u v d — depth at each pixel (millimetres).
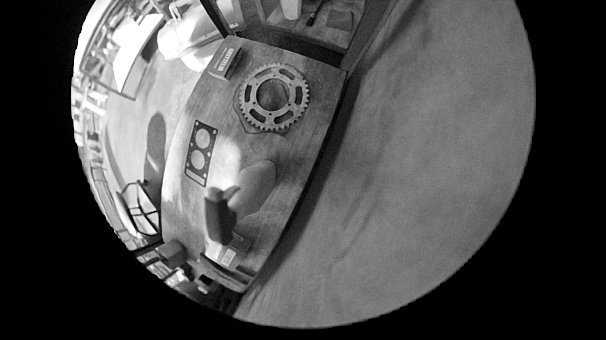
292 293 73
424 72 131
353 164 250
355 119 366
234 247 206
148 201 353
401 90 180
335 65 745
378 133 207
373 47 426
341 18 593
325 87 424
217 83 427
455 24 75
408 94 158
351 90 568
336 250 118
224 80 430
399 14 247
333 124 649
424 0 138
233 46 426
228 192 139
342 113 576
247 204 168
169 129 616
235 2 509
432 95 108
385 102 224
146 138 578
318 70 441
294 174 347
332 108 404
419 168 90
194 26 468
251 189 192
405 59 190
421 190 73
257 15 873
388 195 112
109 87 326
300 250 218
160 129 610
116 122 572
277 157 361
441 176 61
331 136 609
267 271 292
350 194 196
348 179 237
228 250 196
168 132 609
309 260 150
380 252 61
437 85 103
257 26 837
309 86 424
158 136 594
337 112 666
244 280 169
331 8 625
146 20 715
